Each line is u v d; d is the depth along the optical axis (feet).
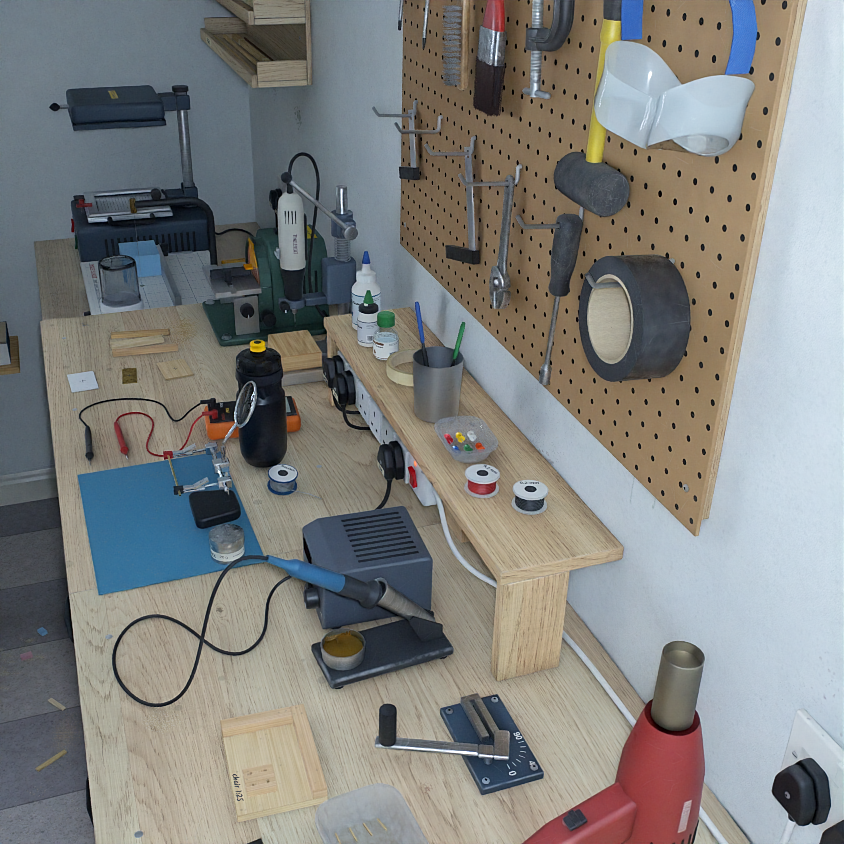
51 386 5.911
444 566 4.519
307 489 5.031
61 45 8.411
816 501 2.762
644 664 3.800
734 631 3.217
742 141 2.718
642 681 3.834
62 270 8.390
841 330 2.577
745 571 3.115
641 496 3.638
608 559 3.795
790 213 2.691
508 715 3.706
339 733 3.657
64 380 5.980
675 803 2.982
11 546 9.497
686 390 3.141
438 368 4.420
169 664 3.942
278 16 6.713
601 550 3.770
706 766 3.494
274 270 6.422
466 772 3.516
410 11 4.864
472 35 4.238
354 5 5.887
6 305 9.233
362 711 3.752
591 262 3.579
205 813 3.343
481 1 4.108
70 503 4.878
